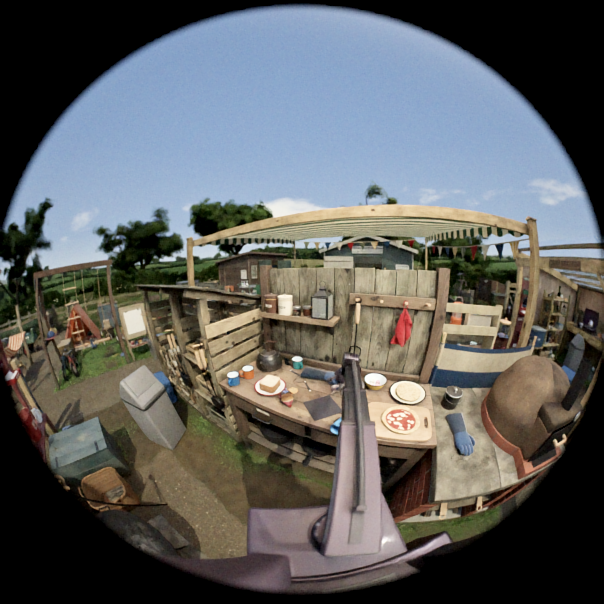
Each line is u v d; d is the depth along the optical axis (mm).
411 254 4898
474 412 567
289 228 2145
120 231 10340
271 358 1213
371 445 293
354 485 192
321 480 874
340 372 847
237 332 1245
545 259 728
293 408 838
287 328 1353
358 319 1024
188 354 1290
